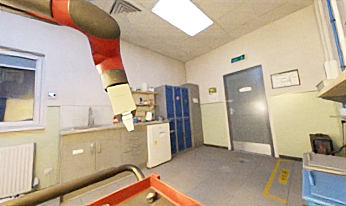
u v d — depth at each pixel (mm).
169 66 3868
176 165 2445
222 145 3350
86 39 2394
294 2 2170
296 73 2329
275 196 1419
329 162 854
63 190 315
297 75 2318
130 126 355
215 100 3530
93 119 2245
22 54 1825
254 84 2860
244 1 2085
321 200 533
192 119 3530
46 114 1898
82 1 281
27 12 265
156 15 2256
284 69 2463
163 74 3654
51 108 1944
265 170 2026
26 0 246
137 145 2198
